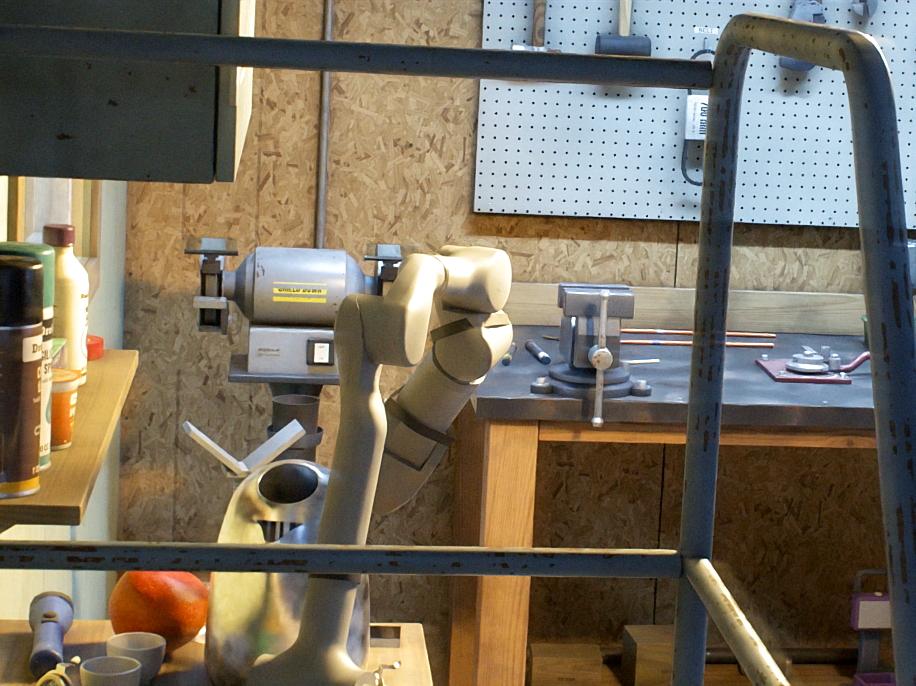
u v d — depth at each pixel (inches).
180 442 181.24
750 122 183.49
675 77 67.89
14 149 70.89
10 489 73.23
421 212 181.53
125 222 177.25
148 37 65.38
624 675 176.74
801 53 56.62
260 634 89.91
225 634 90.64
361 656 92.36
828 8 183.10
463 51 66.94
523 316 183.26
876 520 191.48
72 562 67.19
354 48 66.35
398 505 95.03
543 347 174.00
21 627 99.56
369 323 81.54
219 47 65.66
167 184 178.06
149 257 178.68
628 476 187.49
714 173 68.49
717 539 189.52
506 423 155.22
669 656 173.84
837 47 52.68
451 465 185.00
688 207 183.73
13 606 109.36
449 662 181.87
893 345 48.26
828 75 183.93
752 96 183.20
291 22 177.70
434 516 185.41
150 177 71.68
